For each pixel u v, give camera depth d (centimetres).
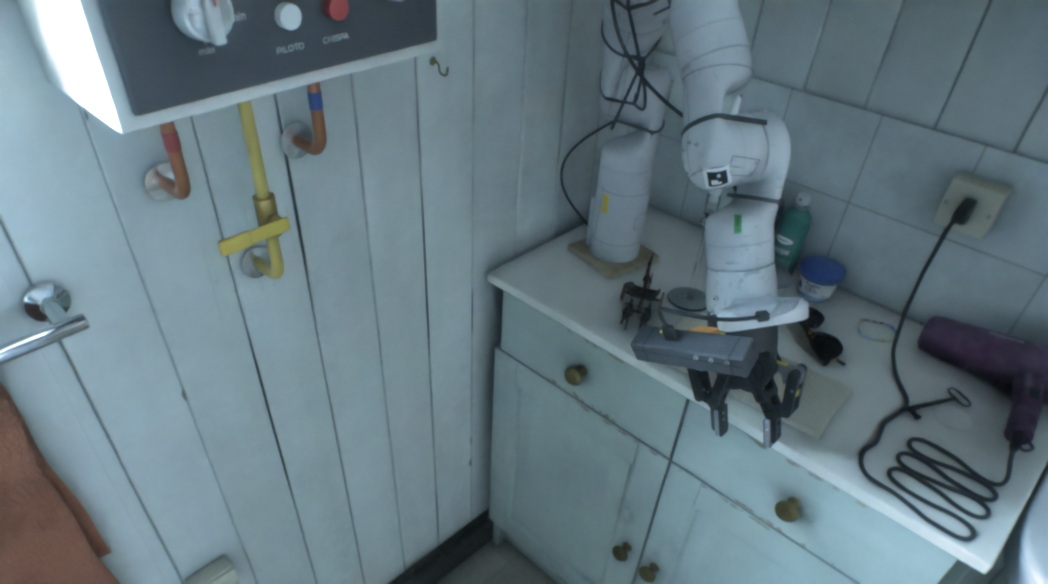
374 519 138.5
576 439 128.0
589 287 118.7
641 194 114.3
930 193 102.3
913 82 97.9
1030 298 98.7
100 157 68.9
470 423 146.1
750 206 69.4
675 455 109.5
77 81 53.9
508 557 175.0
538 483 144.9
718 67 64.9
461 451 149.3
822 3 101.7
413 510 147.6
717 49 64.8
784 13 106.3
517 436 143.4
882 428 92.7
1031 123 89.8
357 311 106.0
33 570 76.9
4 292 68.8
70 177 67.8
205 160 76.9
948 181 99.8
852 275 117.2
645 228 134.8
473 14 93.0
